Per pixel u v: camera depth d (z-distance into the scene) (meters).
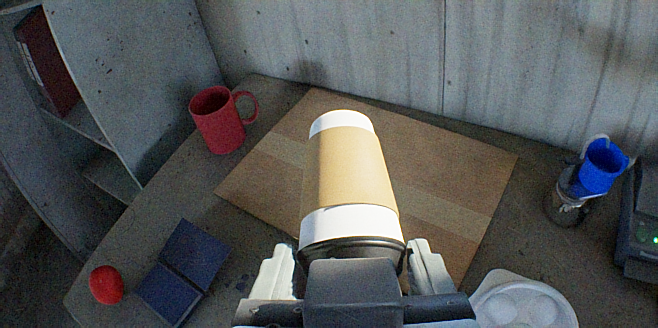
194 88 0.907
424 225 0.587
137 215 0.676
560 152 0.642
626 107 0.520
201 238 0.595
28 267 1.507
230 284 0.567
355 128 0.266
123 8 0.664
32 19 0.714
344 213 0.230
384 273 0.142
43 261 1.530
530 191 0.601
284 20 0.756
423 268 0.207
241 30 0.832
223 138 0.721
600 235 0.524
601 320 0.435
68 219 1.297
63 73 0.887
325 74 0.811
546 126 0.637
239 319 0.151
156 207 0.683
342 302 0.125
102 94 0.683
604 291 0.463
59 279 1.456
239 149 0.751
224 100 0.752
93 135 0.842
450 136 0.695
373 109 0.767
